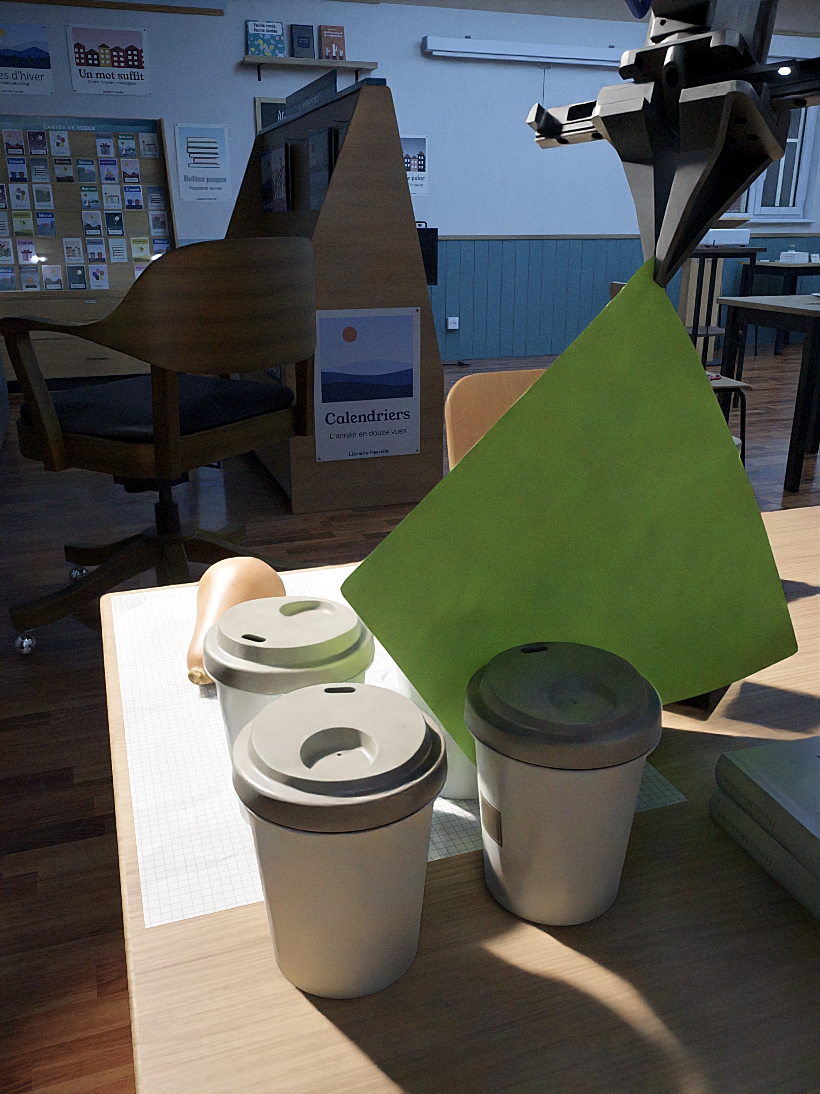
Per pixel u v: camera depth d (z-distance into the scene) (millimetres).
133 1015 375
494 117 6878
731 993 384
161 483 2438
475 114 6824
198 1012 375
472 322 7332
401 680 507
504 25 6687
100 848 1628
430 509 385
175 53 6046
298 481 3454
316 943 369
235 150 6356
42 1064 1210
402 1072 349
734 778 471
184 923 423
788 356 7558
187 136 6223
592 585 473
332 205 3172
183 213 6375
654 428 449
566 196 7268
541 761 379
